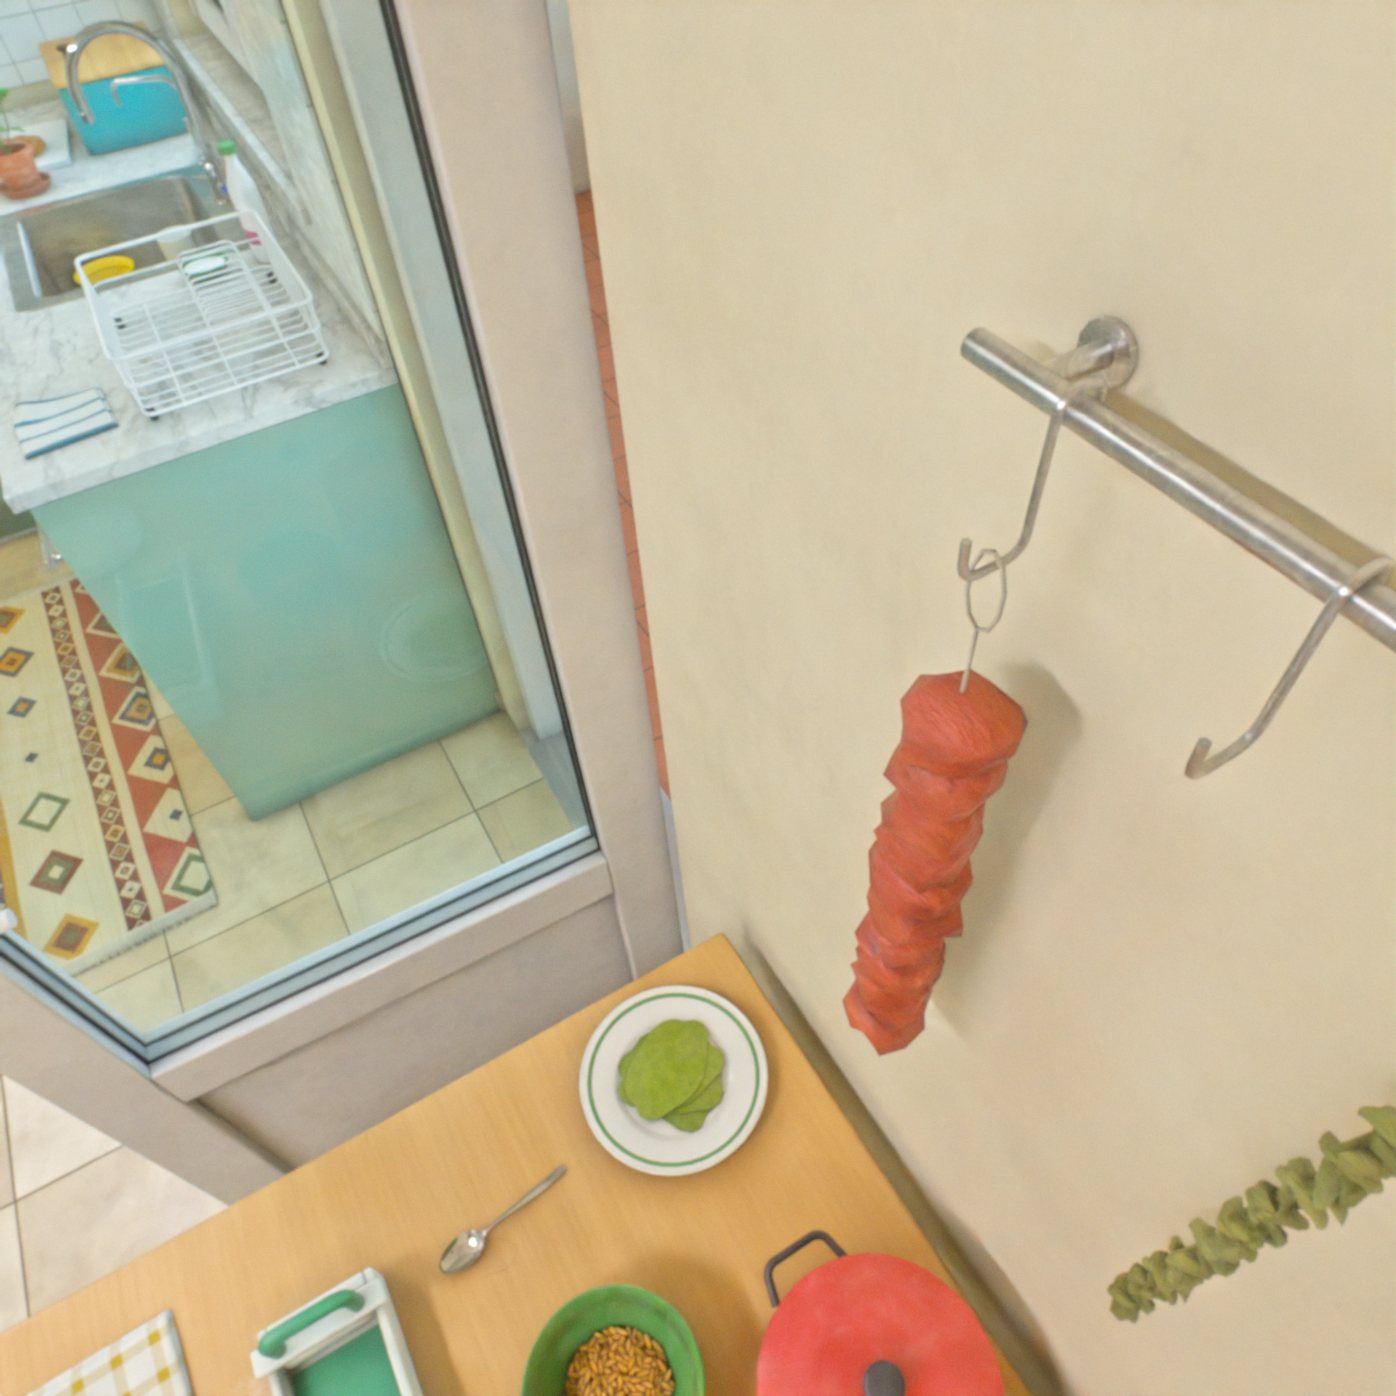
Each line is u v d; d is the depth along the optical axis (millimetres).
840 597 580
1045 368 315
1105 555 373
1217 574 330
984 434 405
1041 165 322
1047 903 519
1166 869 420
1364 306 252
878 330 438
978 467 418
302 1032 1222
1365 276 248
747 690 790
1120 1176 576
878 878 500
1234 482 309
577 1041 1028
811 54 399
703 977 1067
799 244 464
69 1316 882
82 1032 1024
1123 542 362
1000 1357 830
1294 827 347
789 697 717
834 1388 732
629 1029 1022
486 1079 1006
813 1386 735
